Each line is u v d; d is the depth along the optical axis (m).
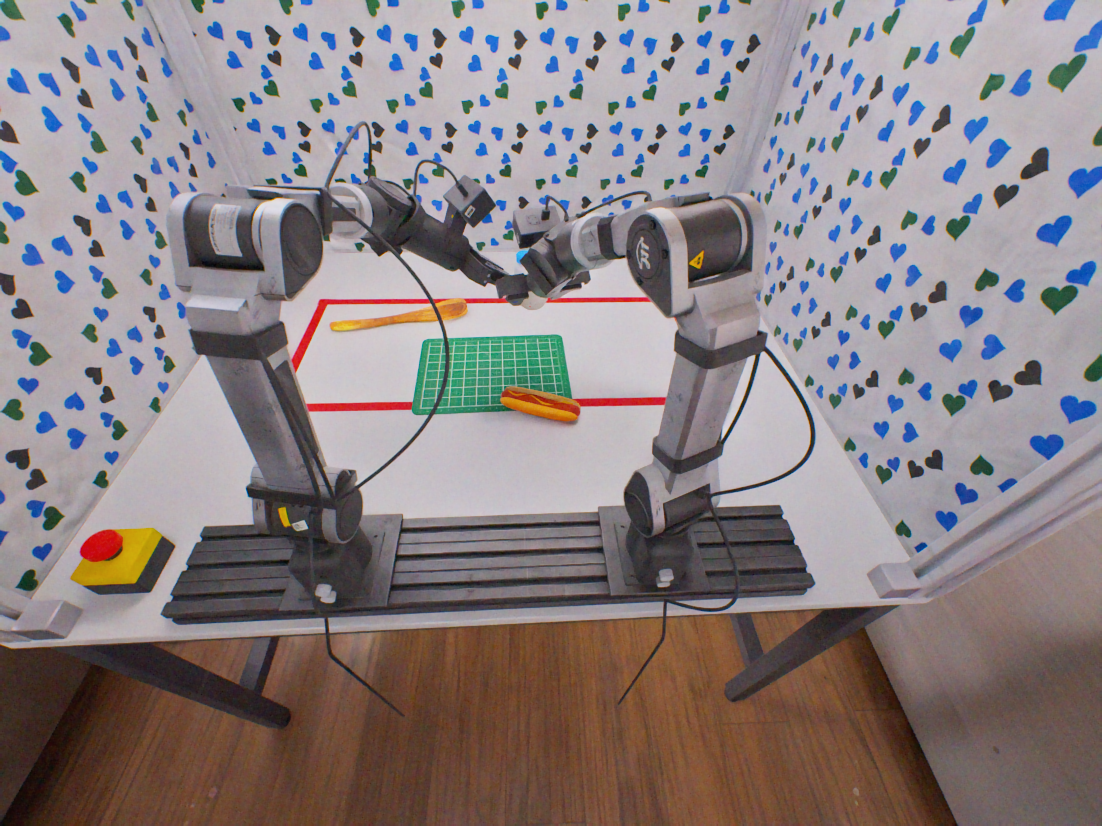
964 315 0.573
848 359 0.780
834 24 0.793
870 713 1.179
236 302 0.347
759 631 1.310
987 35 0.537
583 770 1.088
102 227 0.716
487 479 0.740
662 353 0.963
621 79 0.964
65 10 0.666
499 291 0.696
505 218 1.171
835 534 0.687
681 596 0.603
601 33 0.906
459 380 0.890
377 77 0.939
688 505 0.501
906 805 1.058
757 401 0.873
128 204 0.765
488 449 0.781
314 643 1.263
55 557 0.632
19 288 0.595
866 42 0.722
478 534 0.630
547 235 0.553
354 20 0.872
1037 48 0.485
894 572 0.611
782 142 0.958
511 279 0.700
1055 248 0.474
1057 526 0.474
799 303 0.913
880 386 0.711
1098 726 0.726
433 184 1.100
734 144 1.070
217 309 0.344
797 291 0.919
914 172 0.640
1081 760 0.749
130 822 1.010
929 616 1.033
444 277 1.144
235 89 0.941
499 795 1.054
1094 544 0.729
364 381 0.887
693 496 0.503
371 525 0.629
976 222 0.555
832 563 0.656
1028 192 0.498
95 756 1.086
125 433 0.748
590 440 0.799
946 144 0.591
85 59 0.695
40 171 0.625
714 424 0.425
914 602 0.634
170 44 0.853
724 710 1.177
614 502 0.716
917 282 0.640
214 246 0.354
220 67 0.914
